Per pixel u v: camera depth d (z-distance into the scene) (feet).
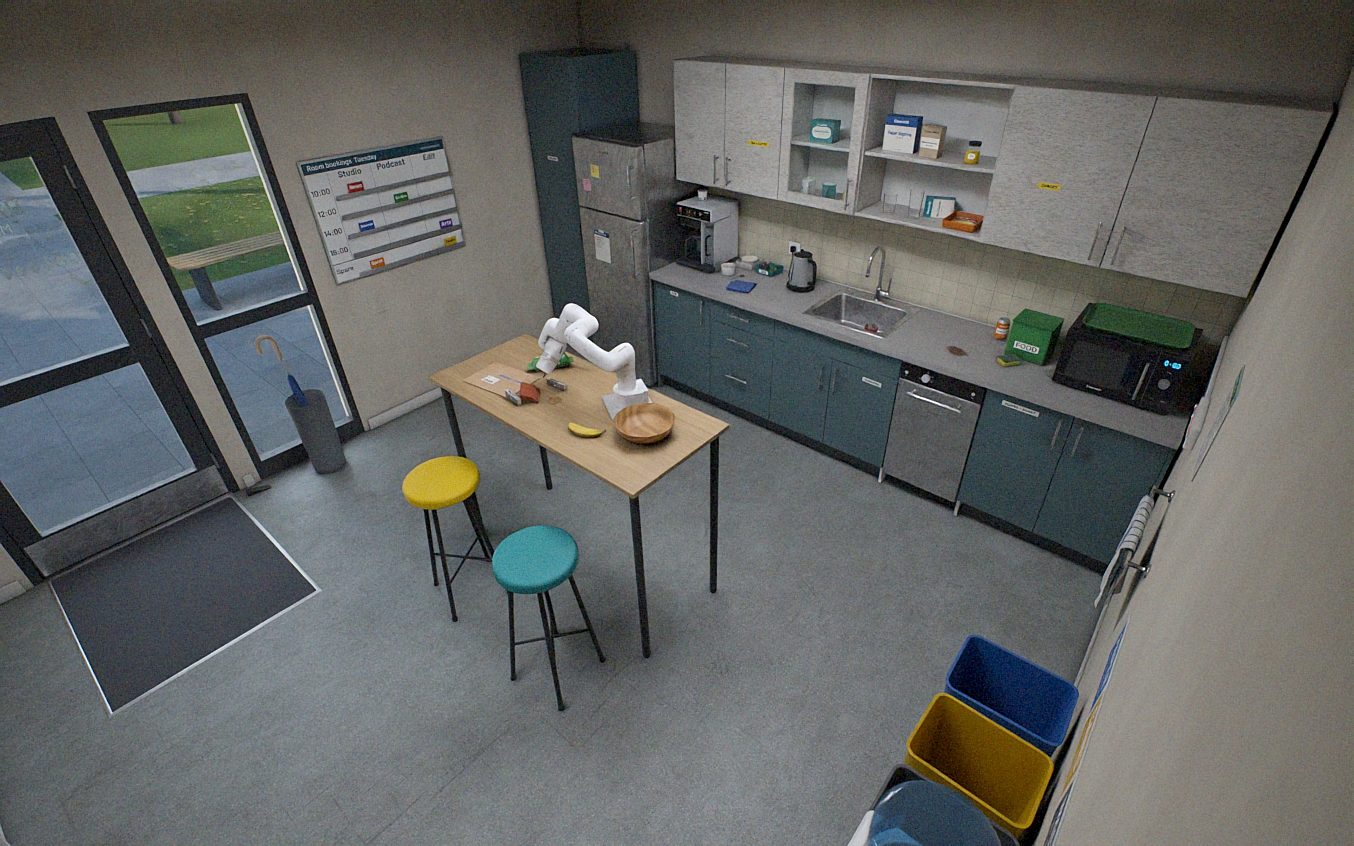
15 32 8.597
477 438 14.450
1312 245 5.072
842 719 8.862
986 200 11.206
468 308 15.697
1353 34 7.688
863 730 8.727
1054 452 10.386
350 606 10.561
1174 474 8.648
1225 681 2.369
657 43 14.192
